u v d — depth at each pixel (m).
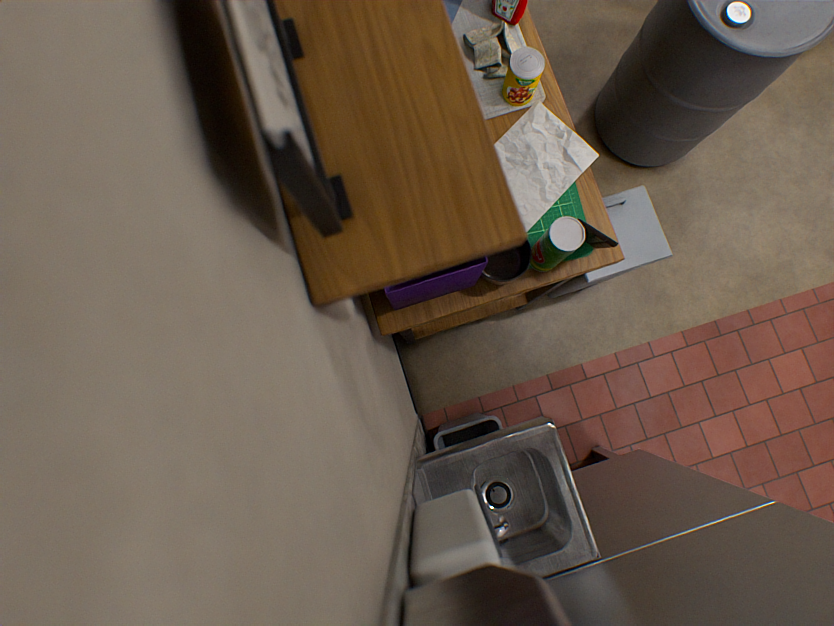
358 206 0.466
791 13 1.263
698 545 0.873
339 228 0.397
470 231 0.462
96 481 0.120
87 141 0.164
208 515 0.166
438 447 1.456
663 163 1.907
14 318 0.111
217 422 0.194
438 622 0.345
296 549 0.235
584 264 0.988
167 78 0.261
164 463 0.151
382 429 0.690
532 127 1.033
